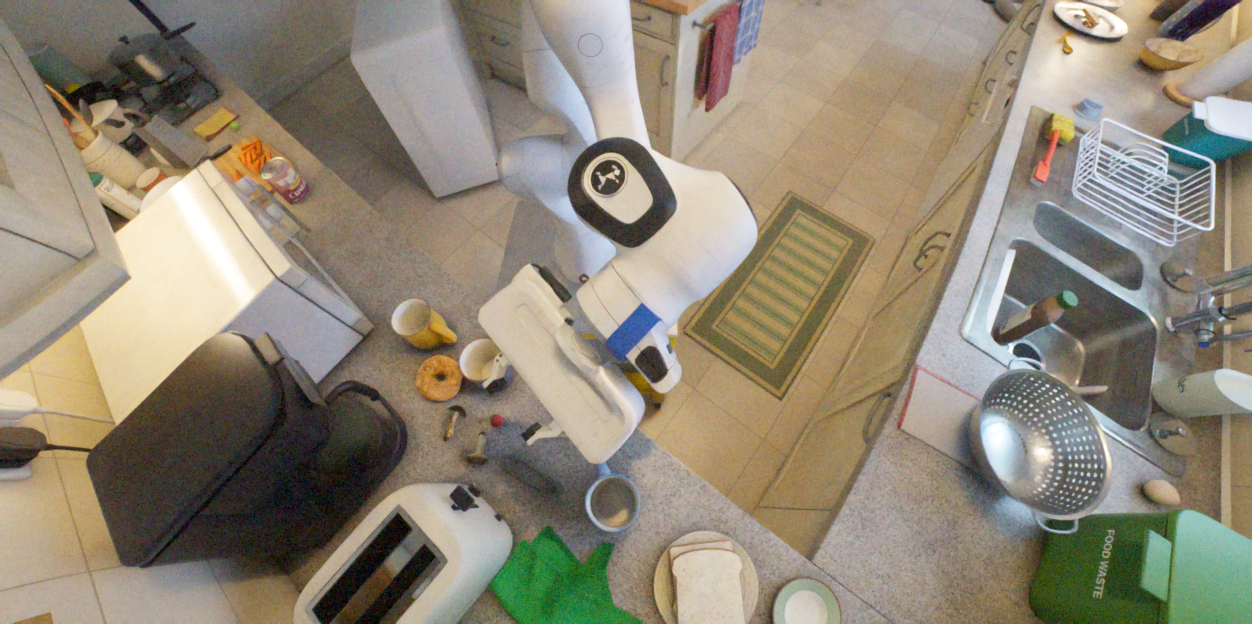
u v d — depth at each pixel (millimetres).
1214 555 414
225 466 410
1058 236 943
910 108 2365
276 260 620
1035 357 907
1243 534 560
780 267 1890
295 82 2797
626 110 479
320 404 510
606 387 381
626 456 713
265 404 441
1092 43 1238
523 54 631
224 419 435
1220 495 599
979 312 788
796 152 2221
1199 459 625
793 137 2275
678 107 1834
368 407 731
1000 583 572
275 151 1128
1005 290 984
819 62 2596
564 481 699
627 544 649
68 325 372
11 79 542
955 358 751
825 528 654
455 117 1785
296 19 2567
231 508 441
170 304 594
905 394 728
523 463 716
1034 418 685
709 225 348
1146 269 808
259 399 444
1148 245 844
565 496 688
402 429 726
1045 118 1052
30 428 436
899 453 682
